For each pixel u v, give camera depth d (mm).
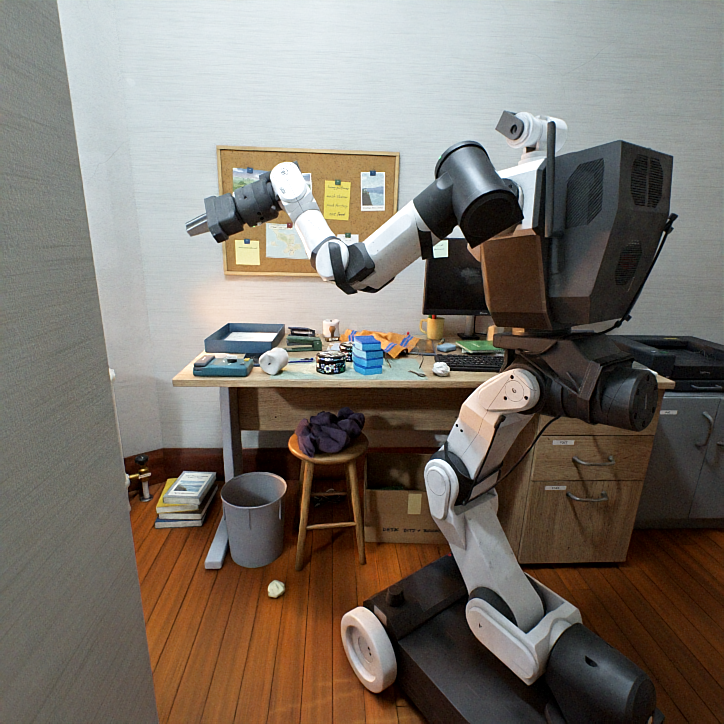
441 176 744
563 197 745
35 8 382
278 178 936
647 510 1792
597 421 817
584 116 1802
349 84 1722
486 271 874
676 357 1810
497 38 1706
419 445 2185
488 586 1081
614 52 1742
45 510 401
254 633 1338
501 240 824
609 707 848
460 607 1243
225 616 1395
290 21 1652
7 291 352
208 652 1274
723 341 2119
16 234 362
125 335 1894
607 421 795
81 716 462
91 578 480
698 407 1671
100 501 497
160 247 1853
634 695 840
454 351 1725
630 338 1948
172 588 1498
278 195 949
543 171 745
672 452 1721
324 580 1550
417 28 1681
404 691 1178
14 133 358
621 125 1820
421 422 1953
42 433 396
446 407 1939
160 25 1633
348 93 1730
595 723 868
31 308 380
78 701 457
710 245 1983
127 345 1908
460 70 1730
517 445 1630
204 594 1477
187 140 1745
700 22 1729
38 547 392
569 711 911
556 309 796
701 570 1644
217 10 1629
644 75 1771
